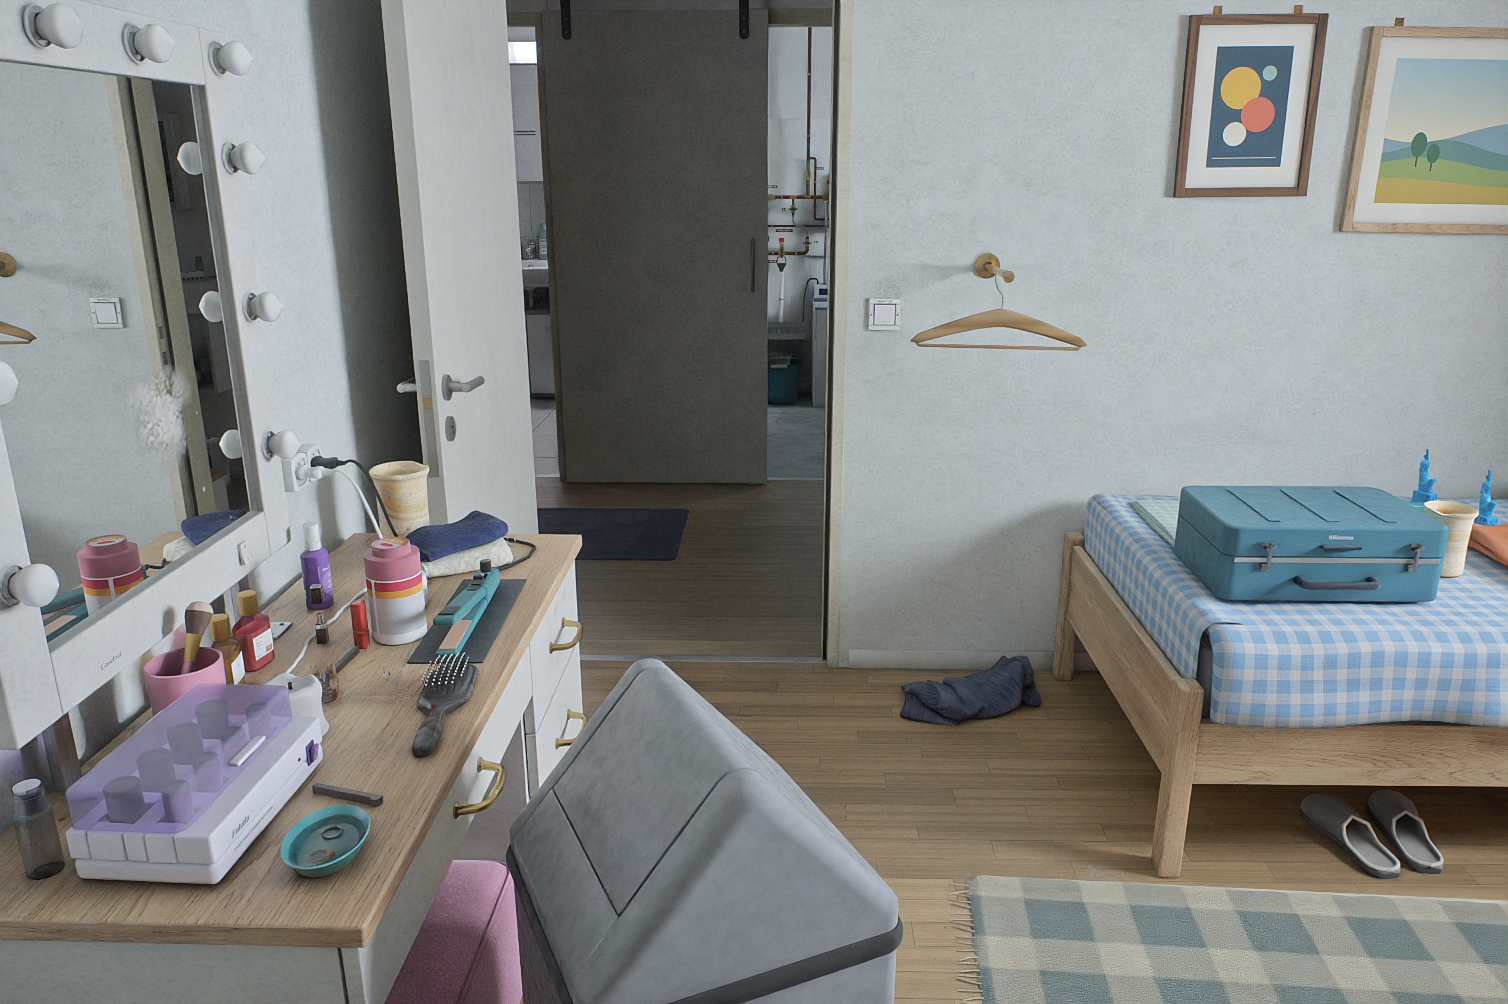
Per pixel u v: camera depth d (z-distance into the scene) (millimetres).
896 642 3242
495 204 2627
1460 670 2118
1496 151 2788
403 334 2469
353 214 2178
